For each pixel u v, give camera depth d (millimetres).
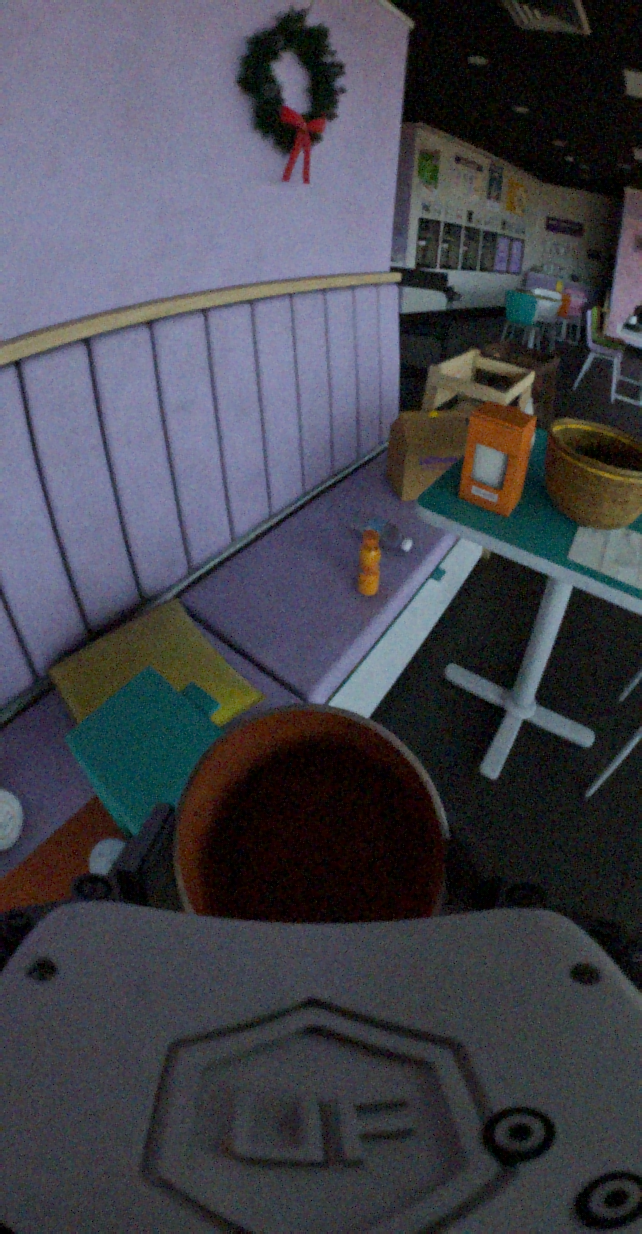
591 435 1105
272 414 1331
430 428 1579
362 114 1374
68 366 765
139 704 323
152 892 82
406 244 6395
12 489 698
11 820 520
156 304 912
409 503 1607
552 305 6414
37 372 706
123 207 813
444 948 56
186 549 1159
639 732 1055
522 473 1000
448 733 1396
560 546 913
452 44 3021
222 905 119
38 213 645
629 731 1396
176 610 973
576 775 1264
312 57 1027
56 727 735
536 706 1447
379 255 1756
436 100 4771
